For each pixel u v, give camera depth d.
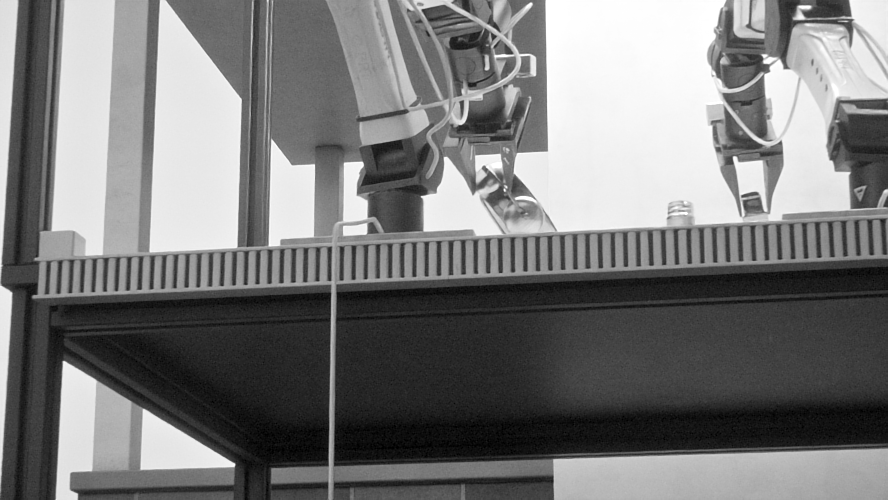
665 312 2.178
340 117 5.949
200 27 5.259
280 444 2.871
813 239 1.892
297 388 2.570
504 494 3.844
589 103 3.078
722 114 2.686
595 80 3.087
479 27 2.303
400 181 2.112
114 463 4.013
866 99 2.080
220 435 2.653
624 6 3.113
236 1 5.090
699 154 3.026
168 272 1.998
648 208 3.016
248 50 3.065
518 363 2.427
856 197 2.025
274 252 1.984
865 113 2.059
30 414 2.026
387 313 1.994
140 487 3.955
